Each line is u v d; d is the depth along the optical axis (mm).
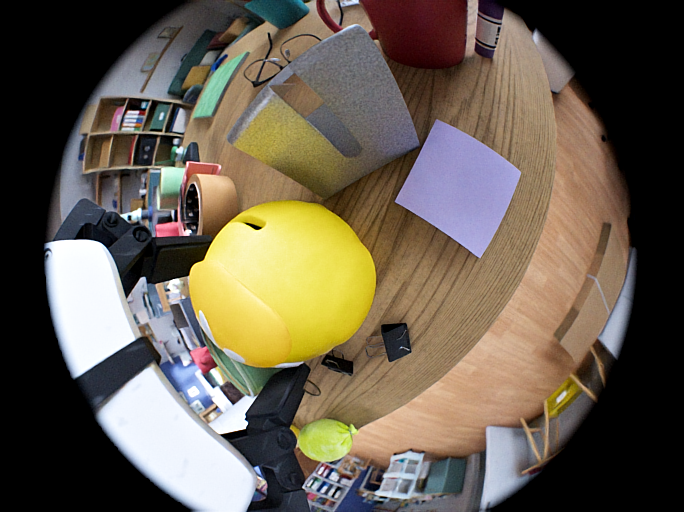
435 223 95
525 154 57
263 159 77
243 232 62
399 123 71
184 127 1144
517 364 539
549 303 431
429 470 790
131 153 641
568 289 339
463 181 82
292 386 62
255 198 173
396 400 141
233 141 60
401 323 123
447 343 110
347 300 70
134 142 606
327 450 129
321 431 158
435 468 725
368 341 142
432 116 85
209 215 150
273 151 74
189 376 2164
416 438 987
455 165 82
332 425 172
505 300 84
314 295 62
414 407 938
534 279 493
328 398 191
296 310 59
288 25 95
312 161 88
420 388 126
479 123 70
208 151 223
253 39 135
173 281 476
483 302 93
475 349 696
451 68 61
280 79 81
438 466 729
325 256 69
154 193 919
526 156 57
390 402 145
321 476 1168
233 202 177
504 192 69
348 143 115
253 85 139
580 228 254
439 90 75
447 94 73
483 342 670
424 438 943
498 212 74
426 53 53
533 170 57
